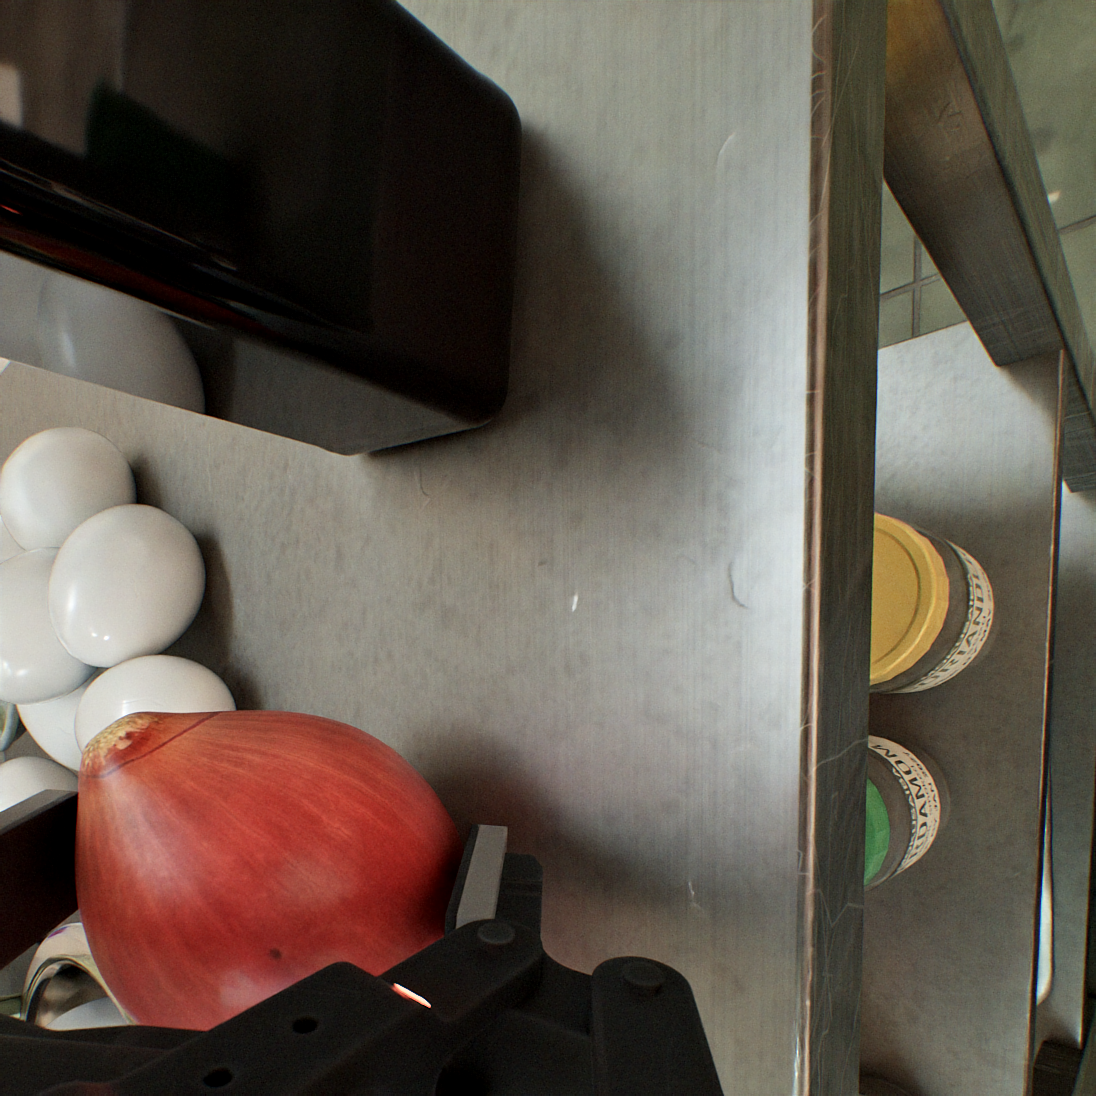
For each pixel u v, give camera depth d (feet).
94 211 0.287
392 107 0.373
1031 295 0.899
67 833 0.433
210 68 0.309
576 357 0.438
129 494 0.860
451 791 0.547
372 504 0.585
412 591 0.560
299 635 0.676
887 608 0.885
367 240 0.374
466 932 0.311
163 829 0.377
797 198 0.344
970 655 1.048
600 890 0.458
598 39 0.410
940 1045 1.224
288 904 0.371
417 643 0.560
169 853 0.374
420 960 0.288
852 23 0.350
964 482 1.137
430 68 0.385
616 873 0.448
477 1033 0.270
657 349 0.400
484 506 0.500
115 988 0.398
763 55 0.349
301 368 0.391
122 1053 0.233
